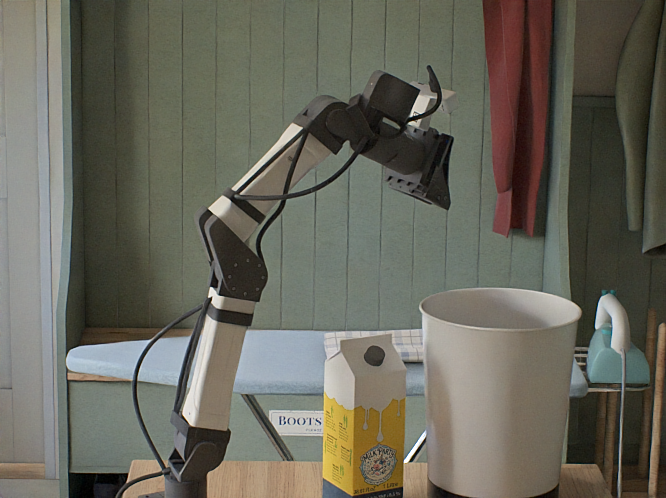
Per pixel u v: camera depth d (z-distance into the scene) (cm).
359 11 510.7
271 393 346.8
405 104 261.5
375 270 528.2
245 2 509.6
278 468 291.2
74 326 505.4
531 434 267.1
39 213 532.3
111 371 355.7
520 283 529.8
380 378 266.7
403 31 512.2
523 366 263.3
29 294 541.0
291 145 258.0
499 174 508.2
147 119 516.8
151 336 522.5
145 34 511.2
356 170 521.2
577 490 283.7
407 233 525.8
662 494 517.9
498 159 507.5
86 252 525.5
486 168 521.7
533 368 263.9
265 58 513.3
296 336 376.1
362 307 530.7
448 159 270.3
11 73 525.6
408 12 511.0
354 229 525.3
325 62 513.9
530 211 518.5
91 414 492.7
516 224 525.1
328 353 359.4
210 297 262.7
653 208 497.8
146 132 517.7
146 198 522.1
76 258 508.1
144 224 523.9
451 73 515.3
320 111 257.6
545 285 524.4
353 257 527.2
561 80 497.5
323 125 258.0
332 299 530.0
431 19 511.5
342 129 258.3
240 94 515.6
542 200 524.2
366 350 268.8
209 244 258.4
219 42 512.1
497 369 263.2
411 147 265.9
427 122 269.1
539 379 264.9
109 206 522.5
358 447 267.4
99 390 491.2
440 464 272.4
